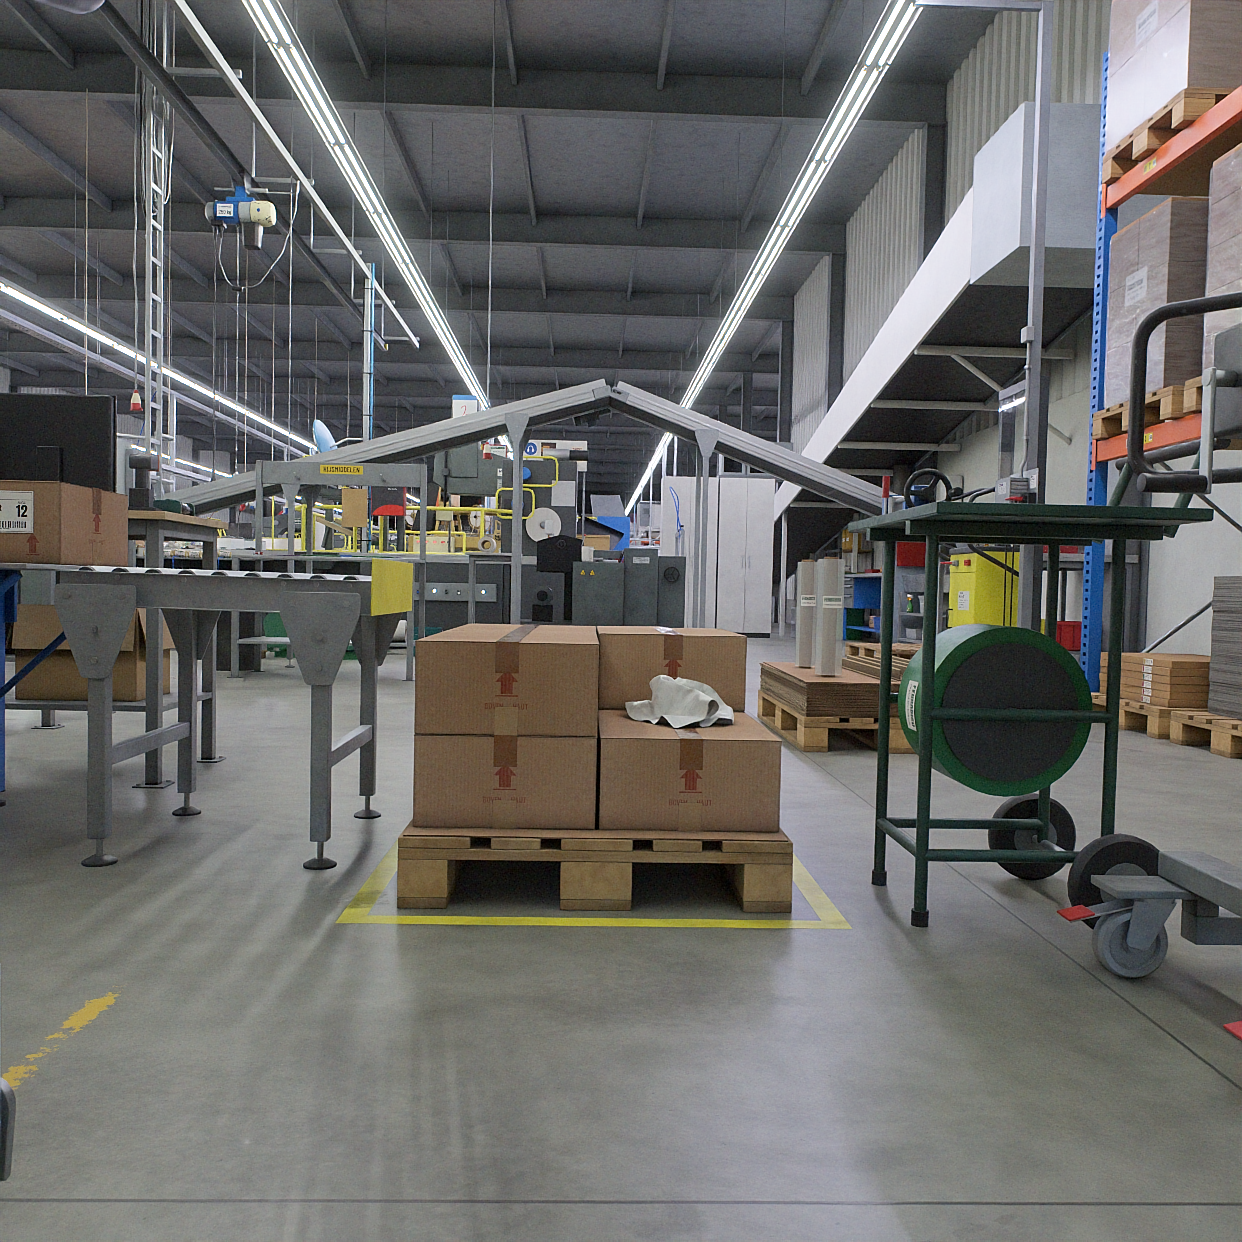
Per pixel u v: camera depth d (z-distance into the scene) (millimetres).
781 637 15522
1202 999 1796
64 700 3554
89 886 2311
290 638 2469
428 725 2265
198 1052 1513
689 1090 1430
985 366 9829
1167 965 1959
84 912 2132
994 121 11379
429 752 2267
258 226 8804
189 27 6470
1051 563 2439
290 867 2499
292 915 2141
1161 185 5734
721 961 1929
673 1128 1328
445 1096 1399
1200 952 2035
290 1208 1142
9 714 5127
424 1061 1500
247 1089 1406
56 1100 1366
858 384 11208
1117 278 5630
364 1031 1596
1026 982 1857
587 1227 1119
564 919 2151
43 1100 1365
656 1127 1330
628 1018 1665
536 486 12861
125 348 16008
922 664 2144
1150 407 5387
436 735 2268
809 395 20652
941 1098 1423
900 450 12492
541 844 2257
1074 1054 1569
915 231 14136
